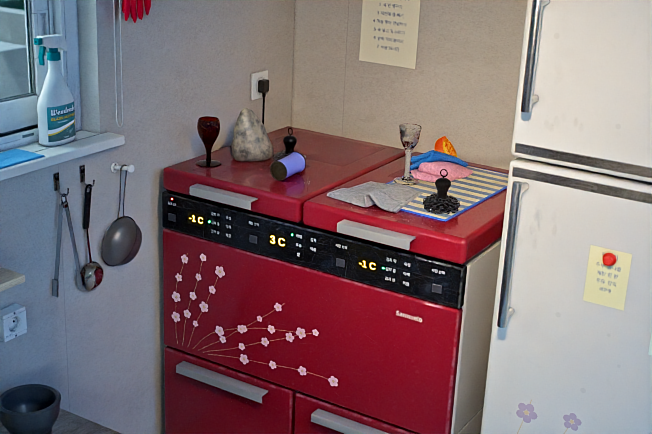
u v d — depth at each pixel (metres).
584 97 2.103
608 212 2.141
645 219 2.103
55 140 2.503
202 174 2.757
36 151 2.463
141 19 2.645
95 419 2.871
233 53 3.064
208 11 2.919
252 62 3.159
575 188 2.163
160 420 3.142
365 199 2.539
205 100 2.995
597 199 2.146
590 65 2.078
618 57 2.044
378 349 2.576
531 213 2.234
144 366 3.014
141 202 2.843
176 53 2.836
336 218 2.537
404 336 2.523
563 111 2.134
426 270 2.439
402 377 2.559
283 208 2.617
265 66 3.224
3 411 2.375
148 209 2.876
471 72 3.033
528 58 2.081
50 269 2.591
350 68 3.250
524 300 2.299
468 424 2.656
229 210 2.715
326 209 2.549
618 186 2.115
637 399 2.218
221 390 2.907
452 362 2.470
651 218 2.095
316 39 3.288
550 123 2.156
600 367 2.244
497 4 2.935
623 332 2.194
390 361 2.566
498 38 2.961
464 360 2.526
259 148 2.879
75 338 2.727
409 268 2.463
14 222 2.452
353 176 2.816
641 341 2.178
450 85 3.081
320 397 2.719
